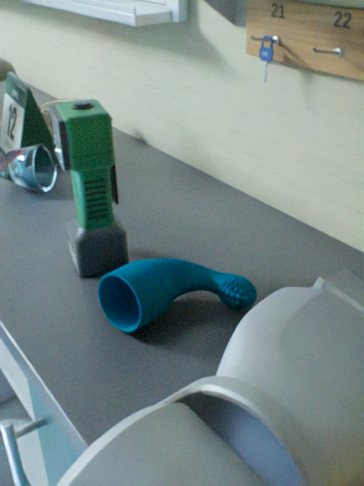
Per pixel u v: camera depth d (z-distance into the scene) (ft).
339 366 0.651
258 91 2.568
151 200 2.805
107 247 2.184
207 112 2.930
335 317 0.732
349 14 1.998
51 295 2.114
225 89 2.756
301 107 2.381
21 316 2.006
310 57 2.201
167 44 3.046
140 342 1.865
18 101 3.134
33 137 3.123
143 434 0.472
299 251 2.341
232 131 2.807
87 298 2.090
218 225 2.558
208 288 2.018
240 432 0.599
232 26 2.583
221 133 2.885
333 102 2.233
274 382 0.604
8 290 2.150
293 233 2.475
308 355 0.651
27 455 3.729
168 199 2.809
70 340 1.883
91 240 2.152
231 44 2.625
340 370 0.645
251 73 2.571
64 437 1.846
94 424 1.566
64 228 2.573
